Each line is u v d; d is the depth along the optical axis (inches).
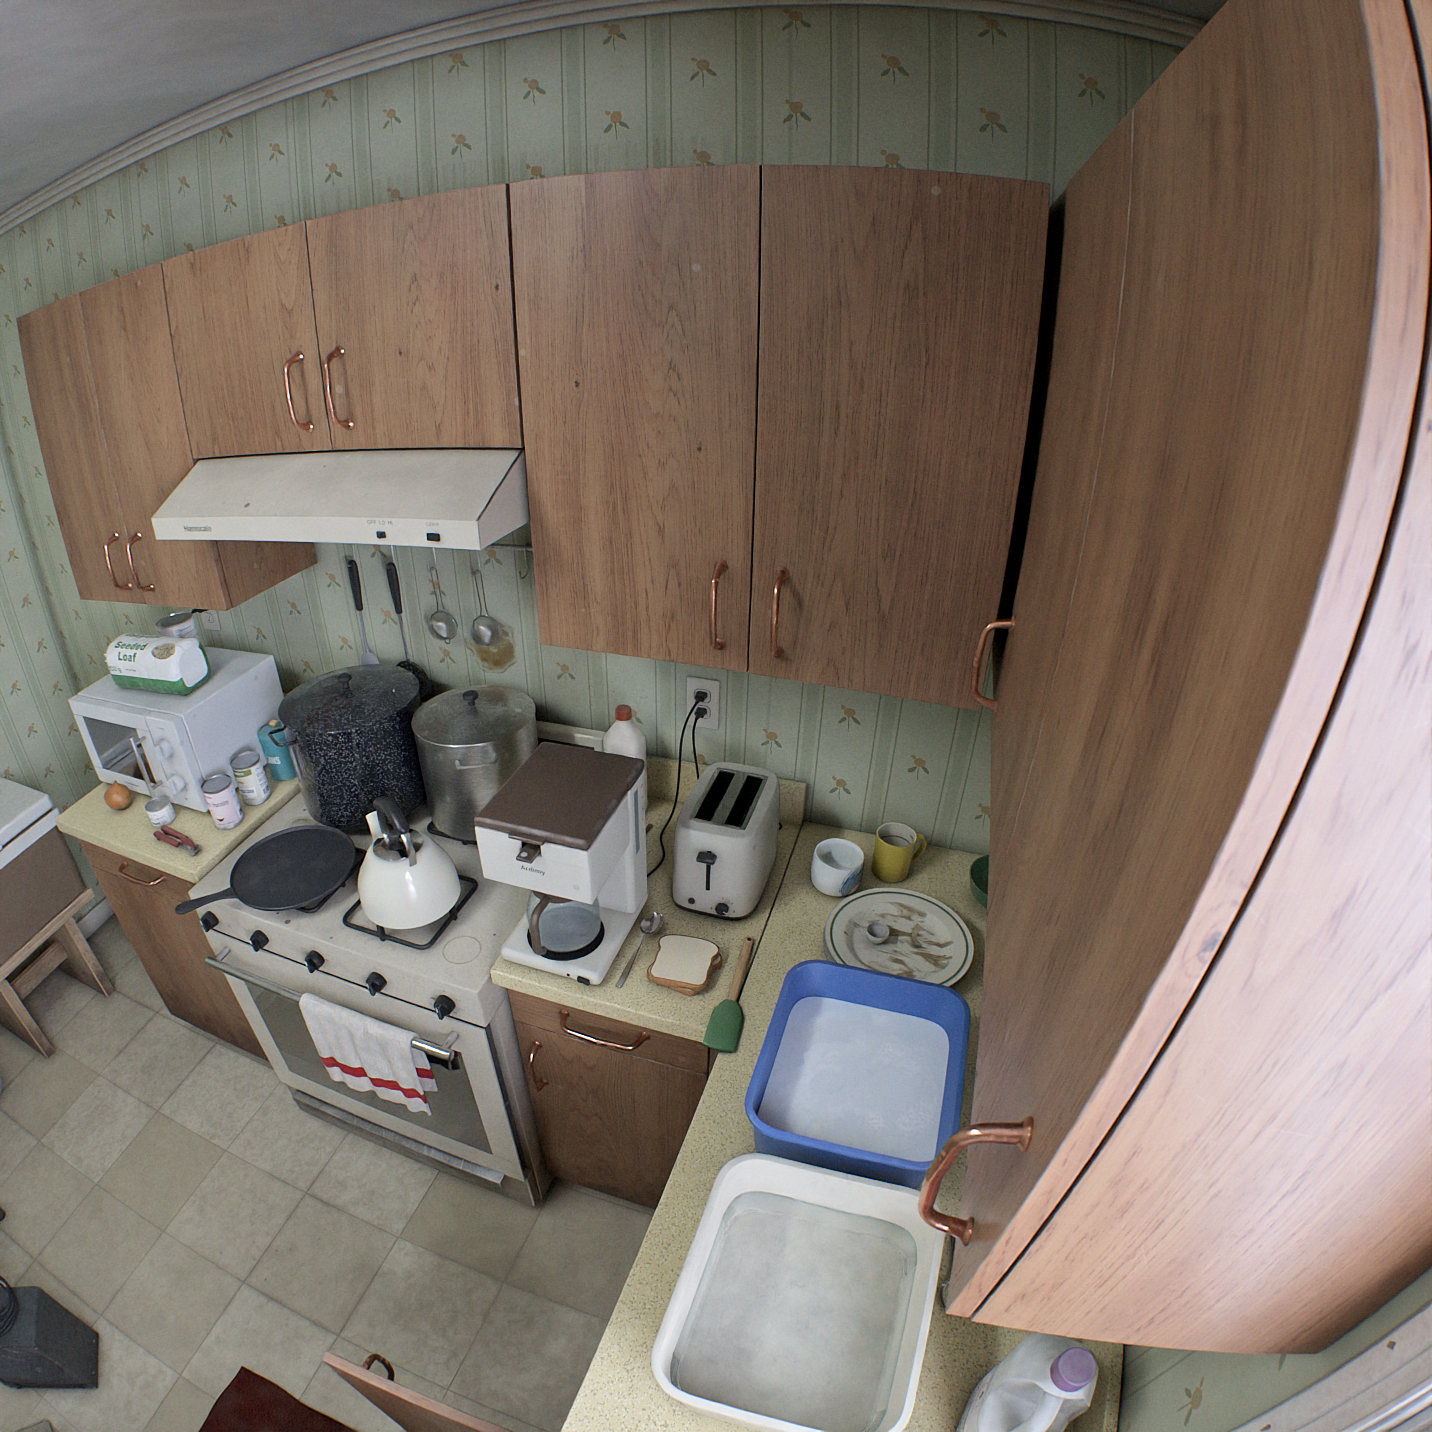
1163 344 14.19
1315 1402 13.73
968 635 43.89
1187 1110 12.05
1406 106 3.76
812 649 47.79
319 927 60.42
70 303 50.19
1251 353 9.22
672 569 47.99
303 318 45.80
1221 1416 18.84
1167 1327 16.26
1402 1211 11.55
